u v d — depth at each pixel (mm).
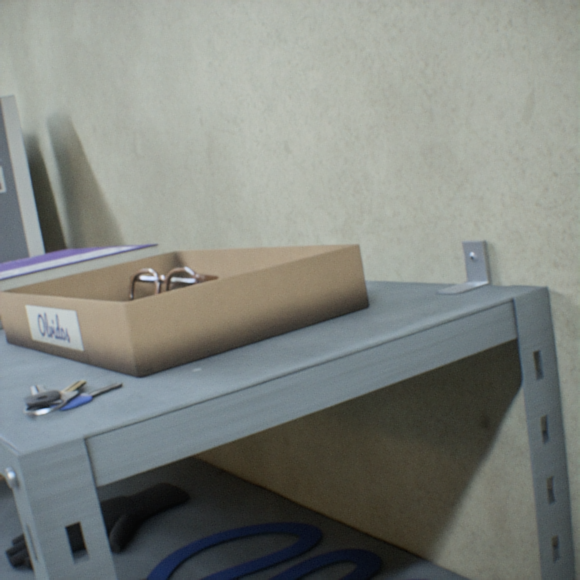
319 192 841
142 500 1058
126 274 859
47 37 1428
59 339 657
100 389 523
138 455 452
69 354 646
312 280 622
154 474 1202
